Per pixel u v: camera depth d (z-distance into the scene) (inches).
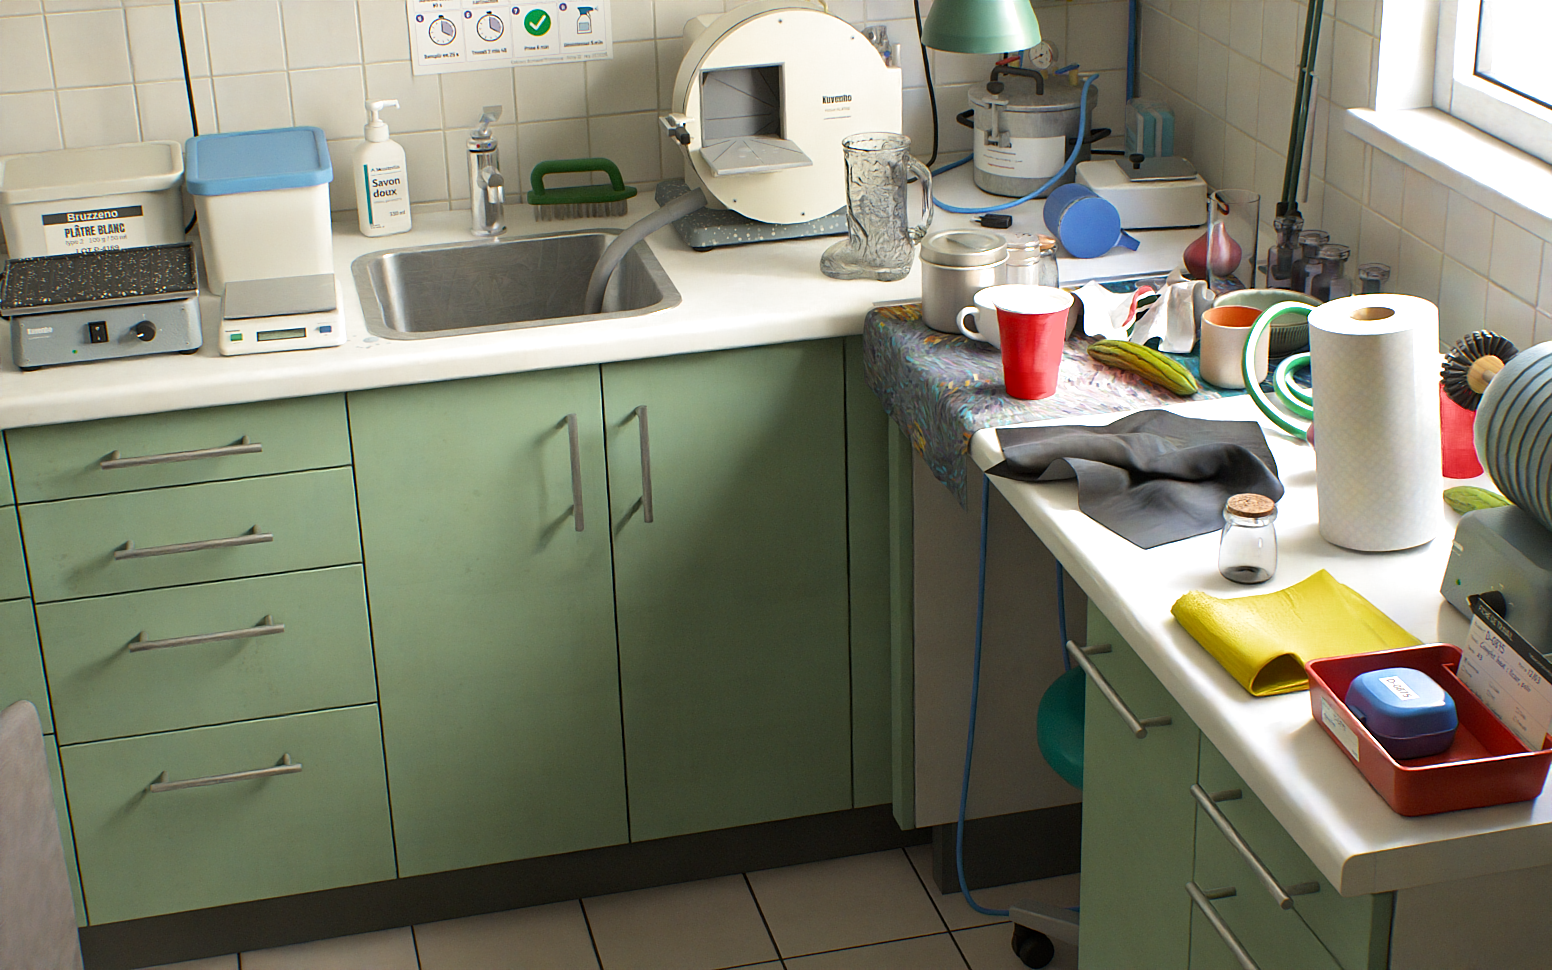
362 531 123.82
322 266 129.23
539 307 137.73
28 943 101.64
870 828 141.30
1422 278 116.52
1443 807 77.11
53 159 130.97
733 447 127.01
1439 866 76.35
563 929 135.68
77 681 123.26
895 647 131.59
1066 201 130.29
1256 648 85.10
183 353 120.60
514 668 128.97
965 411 110.52
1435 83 118.89
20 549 119.81
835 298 125.69
